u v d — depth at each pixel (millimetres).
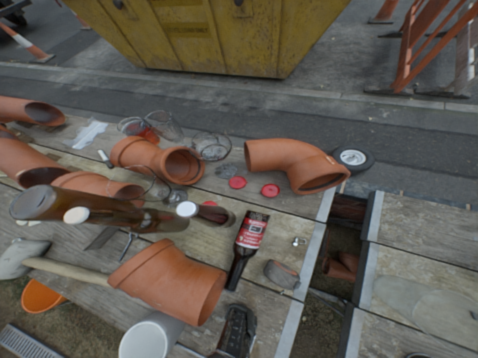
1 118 710
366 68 1772
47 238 448
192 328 322
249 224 336
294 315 313
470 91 1465
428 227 457
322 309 890
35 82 2511
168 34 1648
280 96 1724
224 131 1585
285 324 308
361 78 1708
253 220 336
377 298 400
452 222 456
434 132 1317
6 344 970
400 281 410
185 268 299
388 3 2001
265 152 362
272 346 297
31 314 1044
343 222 1056
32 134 671
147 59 2037
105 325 975
